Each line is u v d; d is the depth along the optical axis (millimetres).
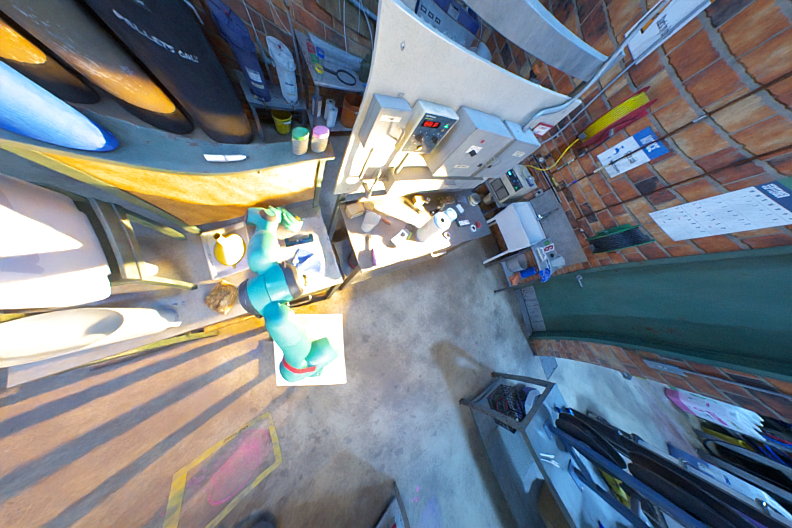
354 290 2049
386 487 1609
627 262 1762
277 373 909
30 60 1473
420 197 1498
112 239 634
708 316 1719
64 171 587
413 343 2138
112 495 1178
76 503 1158
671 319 1814
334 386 1716
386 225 1371
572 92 987
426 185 1235
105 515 1169
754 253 1479
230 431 1320
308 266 1160
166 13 1273
